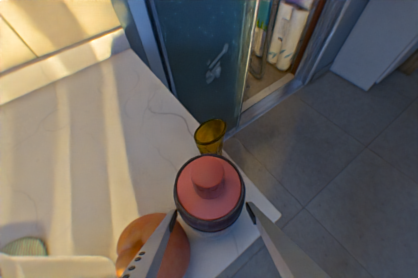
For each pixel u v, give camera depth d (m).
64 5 0.372
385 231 0.998
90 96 0.403
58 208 0.285
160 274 0.179
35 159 0.330
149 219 0.212
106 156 0.327
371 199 1.082
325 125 1.351
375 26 1.250
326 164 1.201
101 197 0.291
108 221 0.273
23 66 0.385
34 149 0.341
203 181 0.141
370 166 1.182
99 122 0.366
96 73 0.441
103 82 0.424
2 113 0.389
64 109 0.387
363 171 1.168
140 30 0.487
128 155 0.327
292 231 1.016
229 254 0.246
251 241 0.253
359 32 1.335
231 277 0.926
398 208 1.052
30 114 0.384
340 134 1.308
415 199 1.072
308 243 0.984
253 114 1.420
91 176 0.310
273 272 0.928
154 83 0.415
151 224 0.205
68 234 0.266
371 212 1.047
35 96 0.410
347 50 1.454
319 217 1.045
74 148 0.338
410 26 1.123
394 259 0.934
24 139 0.353
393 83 1.529
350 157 1.219
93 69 0.448
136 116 0.370
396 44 1.214
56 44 0.405
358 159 1.209
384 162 1.192
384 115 1.374
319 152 1.246
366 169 1.174
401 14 1.127
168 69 0.645
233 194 0.168
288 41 1.420
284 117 1.402
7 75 0.376
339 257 0.948
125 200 0.287
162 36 0.553
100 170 0.314
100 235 0.264
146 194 0.291
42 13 0.361
